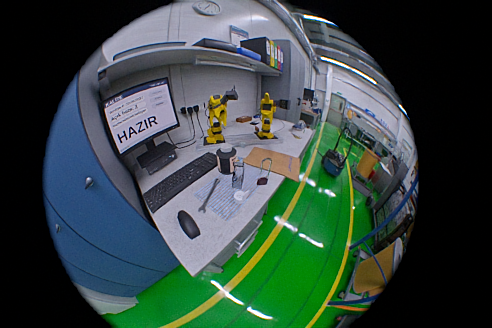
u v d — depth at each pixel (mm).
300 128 978
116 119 320
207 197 435
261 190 462
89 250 146
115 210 260
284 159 607
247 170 550
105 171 211
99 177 186
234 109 1125
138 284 435
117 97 266
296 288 609
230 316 485
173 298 572
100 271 175
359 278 270
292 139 827
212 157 609
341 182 1485
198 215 390
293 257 844
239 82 952
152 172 555
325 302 372
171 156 616
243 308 544
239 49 417
